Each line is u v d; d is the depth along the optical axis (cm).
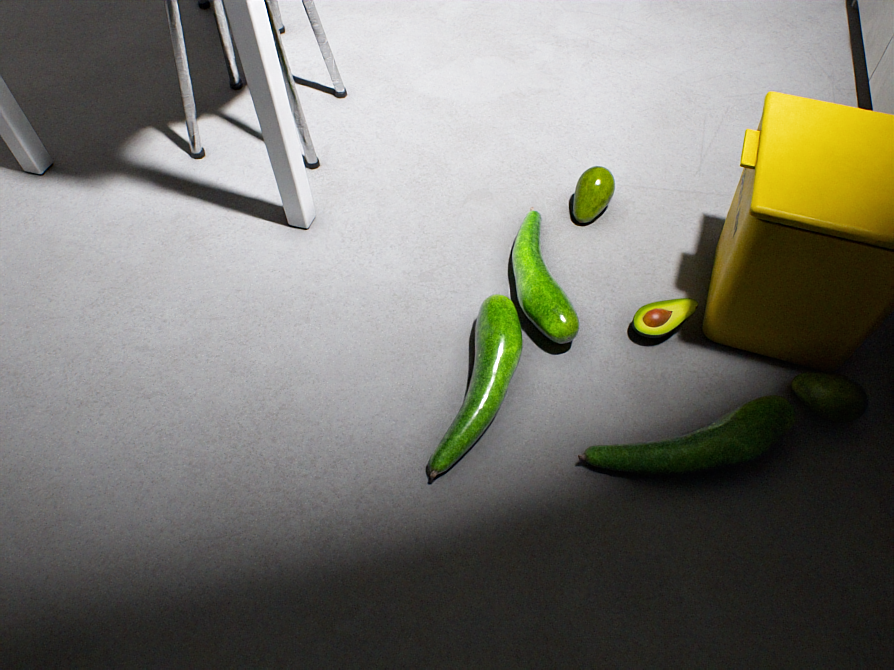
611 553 89.3
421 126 142.1
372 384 104.4
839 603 85.8
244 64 97.8
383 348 108.4
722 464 92.9
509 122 143.2
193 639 82.5
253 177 132.1
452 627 83.6
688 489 94.7
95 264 118.3
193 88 149.1
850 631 83.9
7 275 116.6
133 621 83.6
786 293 95.6
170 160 134.8
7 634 82.6
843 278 90.1
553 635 83.2
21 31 161.9
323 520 91.5
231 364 106.2
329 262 119.2
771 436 92.9
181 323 110.9
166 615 84.1
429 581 86.9
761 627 84.0
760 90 151.0
